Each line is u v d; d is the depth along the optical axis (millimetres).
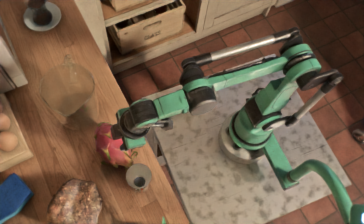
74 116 922
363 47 2198
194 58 616
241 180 991
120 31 1691
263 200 972
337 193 687
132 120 633
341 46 2190
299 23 2241
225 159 1012
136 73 2020
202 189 974
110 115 929
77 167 869
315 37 2205
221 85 649
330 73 646
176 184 976
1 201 799
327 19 2269
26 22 1010
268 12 2217
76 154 882
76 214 787
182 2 1785
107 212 831
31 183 846
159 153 1840
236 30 2187
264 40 641
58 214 770
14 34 1010
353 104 2031
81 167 869
